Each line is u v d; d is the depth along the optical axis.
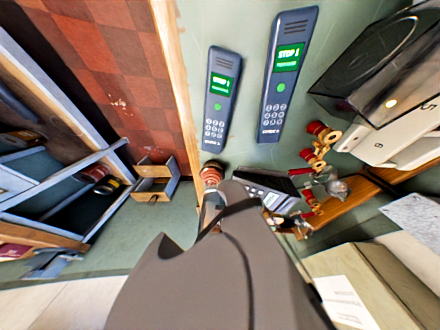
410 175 0.244
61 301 0.778
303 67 0.167
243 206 0.061
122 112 1.059
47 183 0.747
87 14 0.721
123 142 1.206
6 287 0.834
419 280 0.244
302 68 0.168
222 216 0.063
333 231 0.395
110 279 0.835
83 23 0.742
